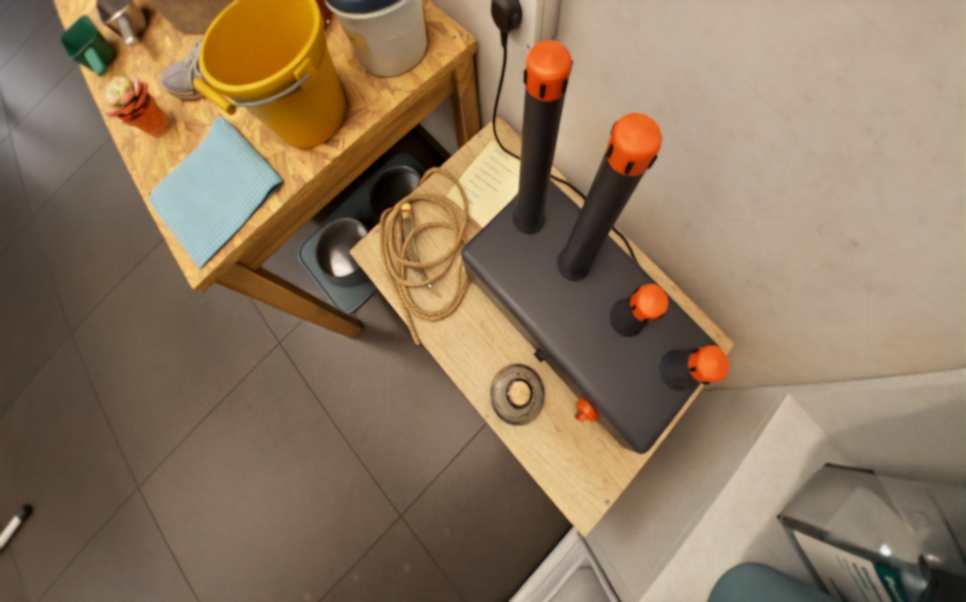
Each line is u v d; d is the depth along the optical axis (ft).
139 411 3.250
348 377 3.290
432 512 2.987
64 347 3.434
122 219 3.800
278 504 3.024
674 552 1.545
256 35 1.554
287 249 3.631
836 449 1.608
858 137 0.854
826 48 0.789
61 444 3.174
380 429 3.168
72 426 3.220
